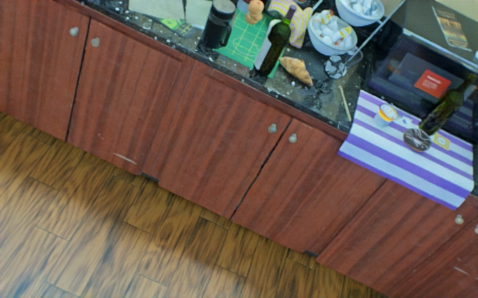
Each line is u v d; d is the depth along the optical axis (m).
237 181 2.493
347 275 2.717
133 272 2.452
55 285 2.303
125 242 2.527
